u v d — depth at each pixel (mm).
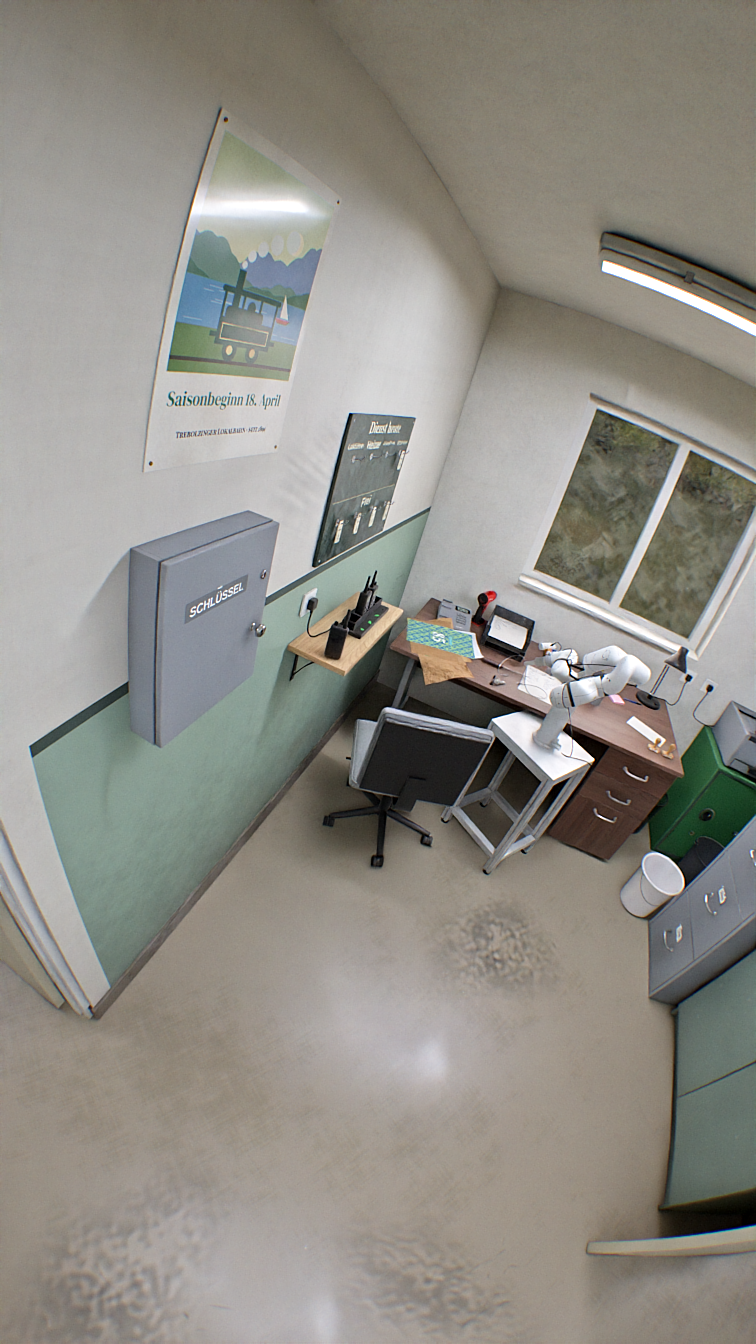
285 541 1339
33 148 285
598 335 2141
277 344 888
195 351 702
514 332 2290
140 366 619
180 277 586
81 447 595
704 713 2708
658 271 1048
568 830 2514
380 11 395
